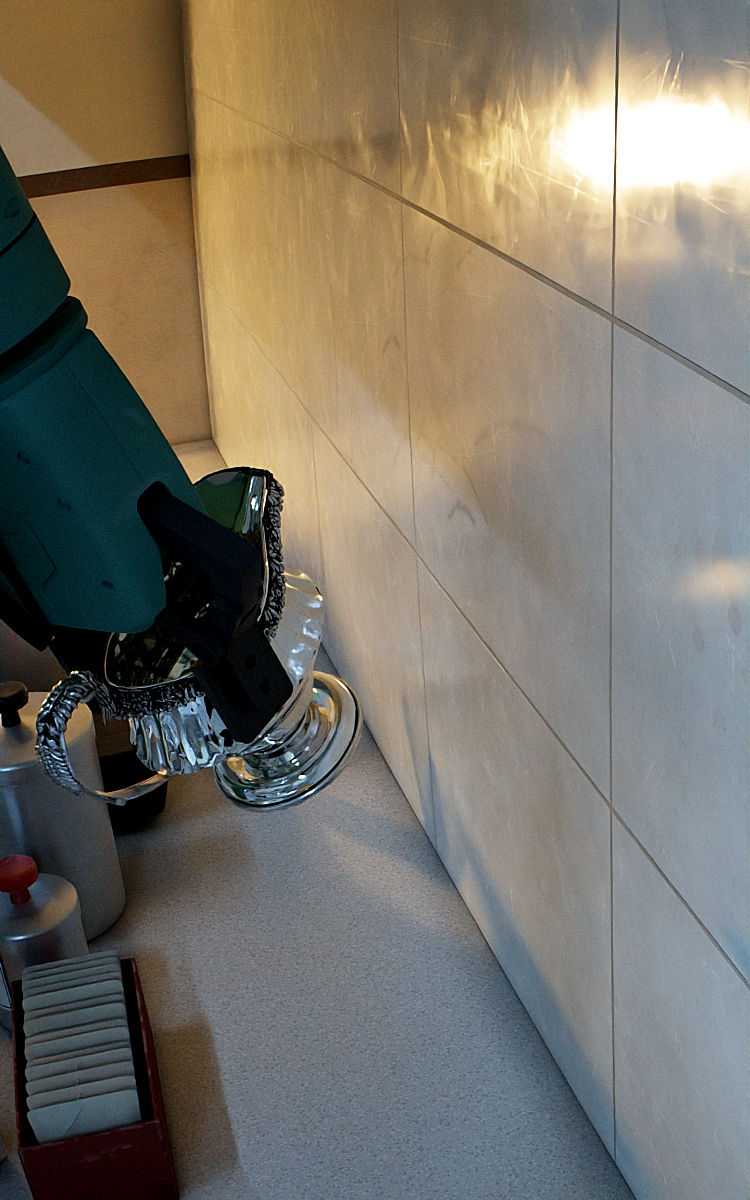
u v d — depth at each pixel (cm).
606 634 59.4
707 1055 59.5
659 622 54.1
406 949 88.5
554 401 59.0
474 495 72.0
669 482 50.6
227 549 49.2
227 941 88.3
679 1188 66.5
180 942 88.0
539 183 55.4
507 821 79.0
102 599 50.2
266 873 94.2
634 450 52.7
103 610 50.7
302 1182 72.9
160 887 92.5
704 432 47.2
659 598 53.6
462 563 76.5
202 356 159.4
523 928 80.8
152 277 152.0
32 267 43.9
